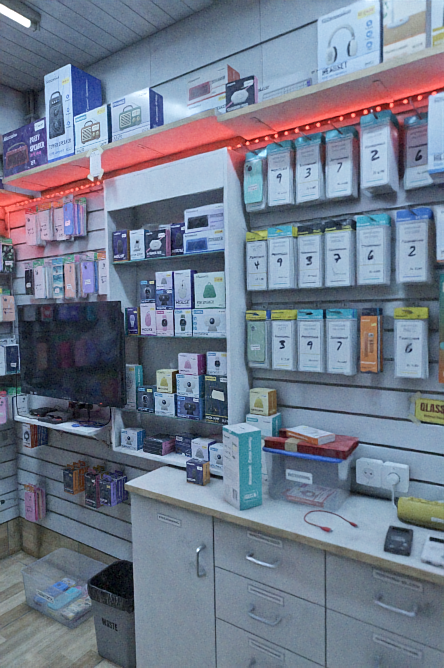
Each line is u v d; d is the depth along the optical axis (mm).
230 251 1670
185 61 1916
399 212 1385
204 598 1565
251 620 1457
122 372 1960
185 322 1821
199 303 1776
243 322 1755
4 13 1757
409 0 1222
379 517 1412
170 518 1631
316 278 1569
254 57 1742
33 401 2708
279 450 1525
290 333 1629
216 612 1538
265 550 1410
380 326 1471
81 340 2087
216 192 1876
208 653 1570
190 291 1802
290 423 1735
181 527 1606
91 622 2203
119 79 2143
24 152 2258
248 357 1740
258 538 1420
